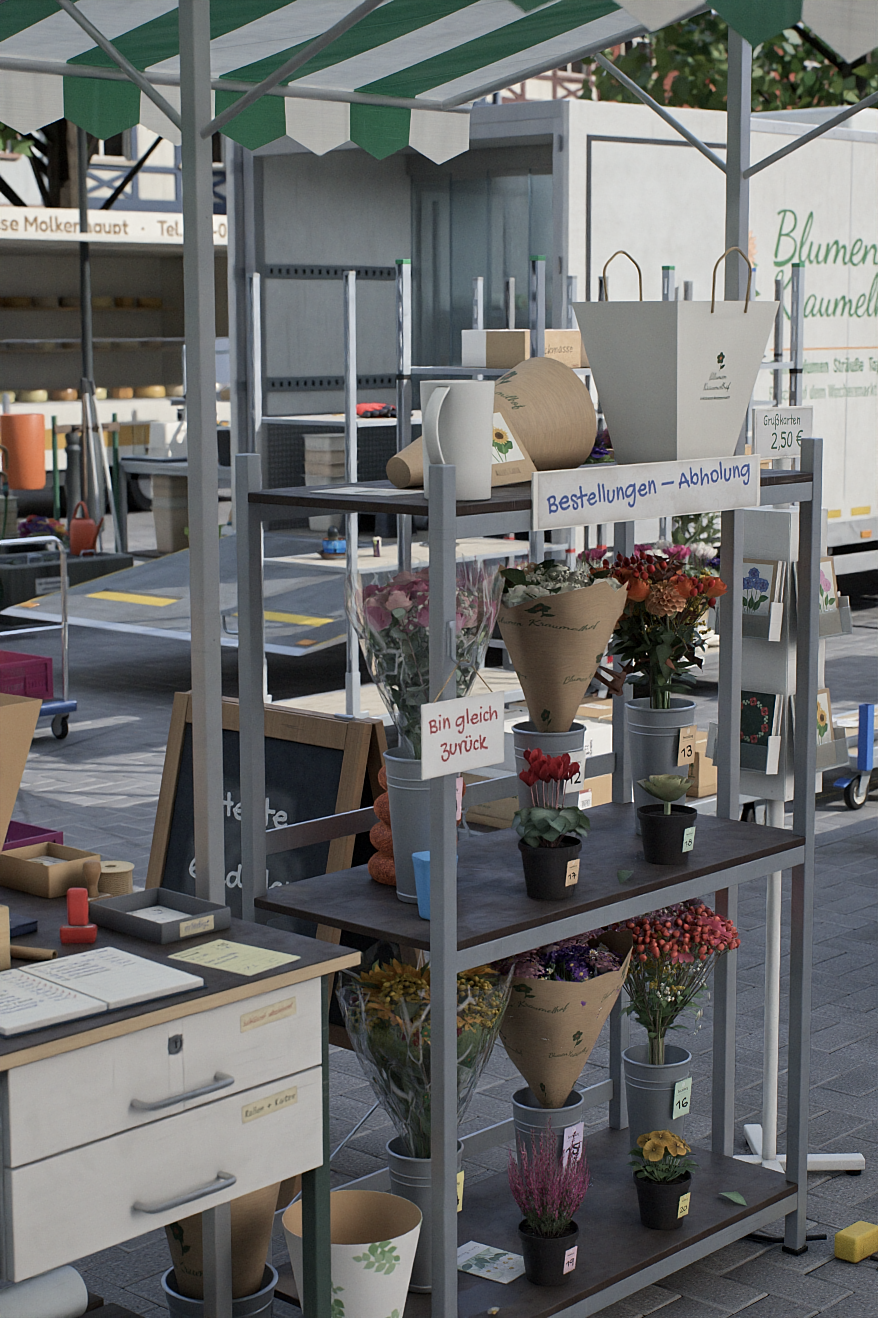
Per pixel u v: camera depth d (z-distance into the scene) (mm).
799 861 4086
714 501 3775
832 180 12061
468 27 4068
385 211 12626
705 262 10967
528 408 3782
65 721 9373
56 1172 2736
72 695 10510
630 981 4104
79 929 3109
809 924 4128
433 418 3314
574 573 3836
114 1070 2788
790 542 4325
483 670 9898
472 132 10797
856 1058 5333
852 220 12240
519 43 4248
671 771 4054
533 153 12084
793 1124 4179
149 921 3116
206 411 3193
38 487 17670
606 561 4133
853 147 12178
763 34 2219
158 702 10309
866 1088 5121
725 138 10966
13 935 3142
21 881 3393
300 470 12331
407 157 12705
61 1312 3401
